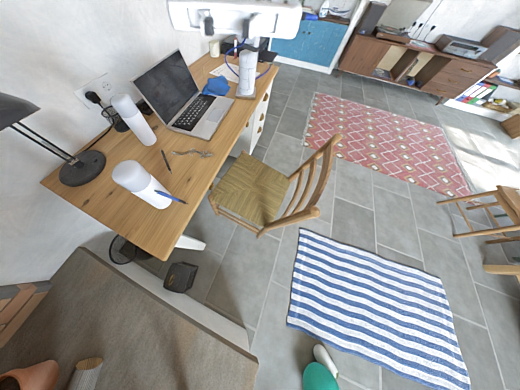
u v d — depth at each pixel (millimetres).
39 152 512
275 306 916
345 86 2394
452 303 926
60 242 673
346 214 1250
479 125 1994
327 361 739
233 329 779
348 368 770
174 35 858
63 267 701
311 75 2545
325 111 1996
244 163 961
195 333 598
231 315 889
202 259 1048
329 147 559
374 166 1525
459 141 1793
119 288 669
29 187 516
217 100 808
